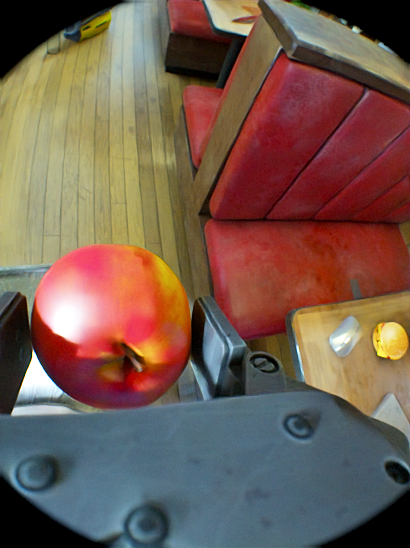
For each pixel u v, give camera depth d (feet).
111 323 0.253
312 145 2.126
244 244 3.162
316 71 1.494
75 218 4.097
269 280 3.114
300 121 1.859
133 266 0.285
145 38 5.889
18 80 4.482
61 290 0.257
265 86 1.686
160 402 3.712
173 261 4.393
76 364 0.251
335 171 2.524
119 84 5.168
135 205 4.477
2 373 0.221
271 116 1.789
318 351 1.929
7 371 0.233
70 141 4.450
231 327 0.296
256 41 1.675
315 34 1.391
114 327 0.254
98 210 4.252
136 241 4.298
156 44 5.920
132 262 0.290
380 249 3.898
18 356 0.266
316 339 1.953
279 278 3.161
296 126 1.902
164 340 0.281
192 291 4.342
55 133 4.405
